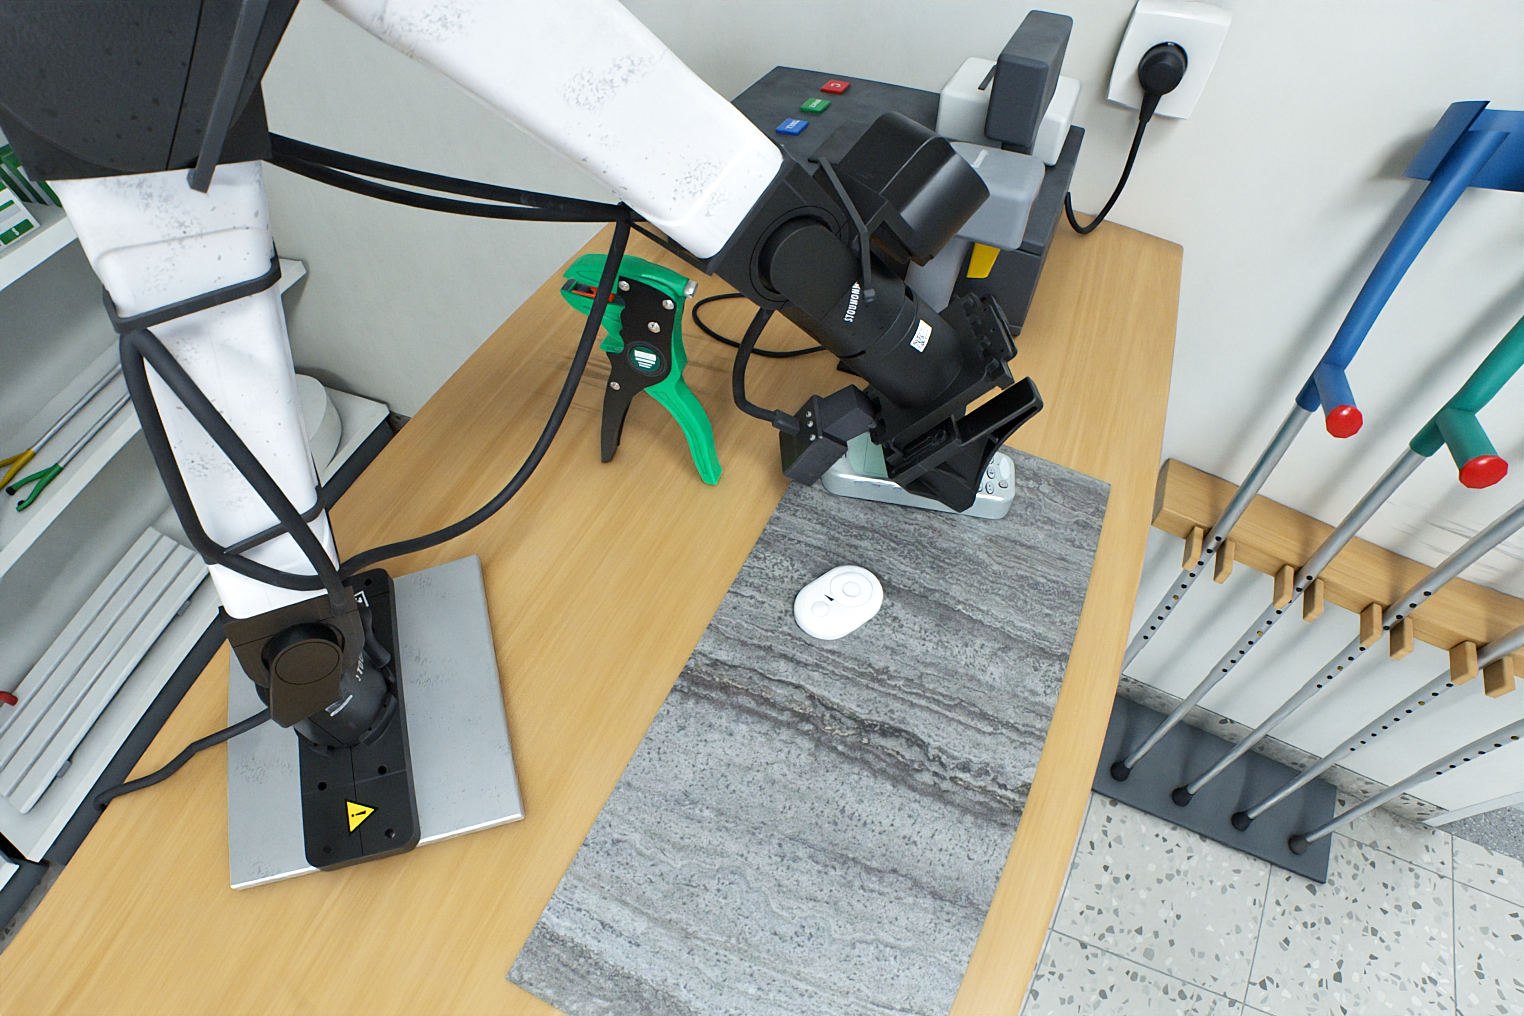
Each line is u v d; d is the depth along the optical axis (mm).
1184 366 803
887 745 430
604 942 385
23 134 144
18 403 1229
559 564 509
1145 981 1141
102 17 130
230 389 235
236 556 277
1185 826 1260
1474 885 1149
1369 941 1122
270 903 402
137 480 1551
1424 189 536
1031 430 548
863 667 456
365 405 1769
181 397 204
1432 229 521
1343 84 510
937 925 378
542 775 435
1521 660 742
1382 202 557
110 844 422
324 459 1640
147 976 379
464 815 416
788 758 430
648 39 213
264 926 395
